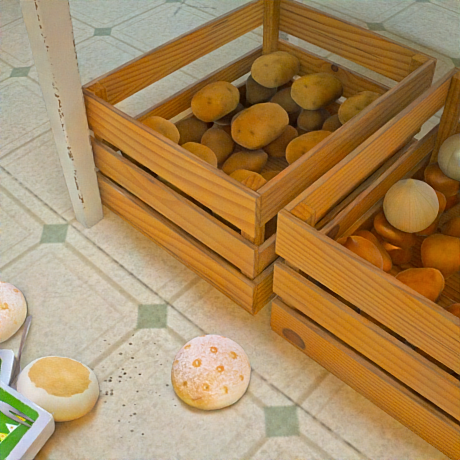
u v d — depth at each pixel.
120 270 0.884
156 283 0.868
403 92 0.846
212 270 0.830
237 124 0.908
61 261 0.895
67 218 0.958
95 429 0.711
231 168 0.914
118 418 0.722
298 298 0.718
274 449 0.696
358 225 0.857
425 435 0.687
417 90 0.884
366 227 0.883
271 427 0.715
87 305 0.839
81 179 0.874
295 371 0.769
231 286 0.818
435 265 0.793
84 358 0.780
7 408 0.640
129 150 0.811
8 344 0.792
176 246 0.867
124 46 1.335
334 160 0.778
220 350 0.738
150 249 0.913
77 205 0.918
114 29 1.392
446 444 0.667
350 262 0.615
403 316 0.601
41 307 0.836
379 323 0.716
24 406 0.647
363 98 0.935
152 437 0.705
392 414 0.718
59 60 0.734
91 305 0.840
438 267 0.794
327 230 0.772
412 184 0.767
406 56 0.914
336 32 0.983
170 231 0.855
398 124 0.780
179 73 1.253
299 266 0.681
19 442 0.619
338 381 0.758
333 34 0.990
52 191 1.002
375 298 0.617
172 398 0.742
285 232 0.665
